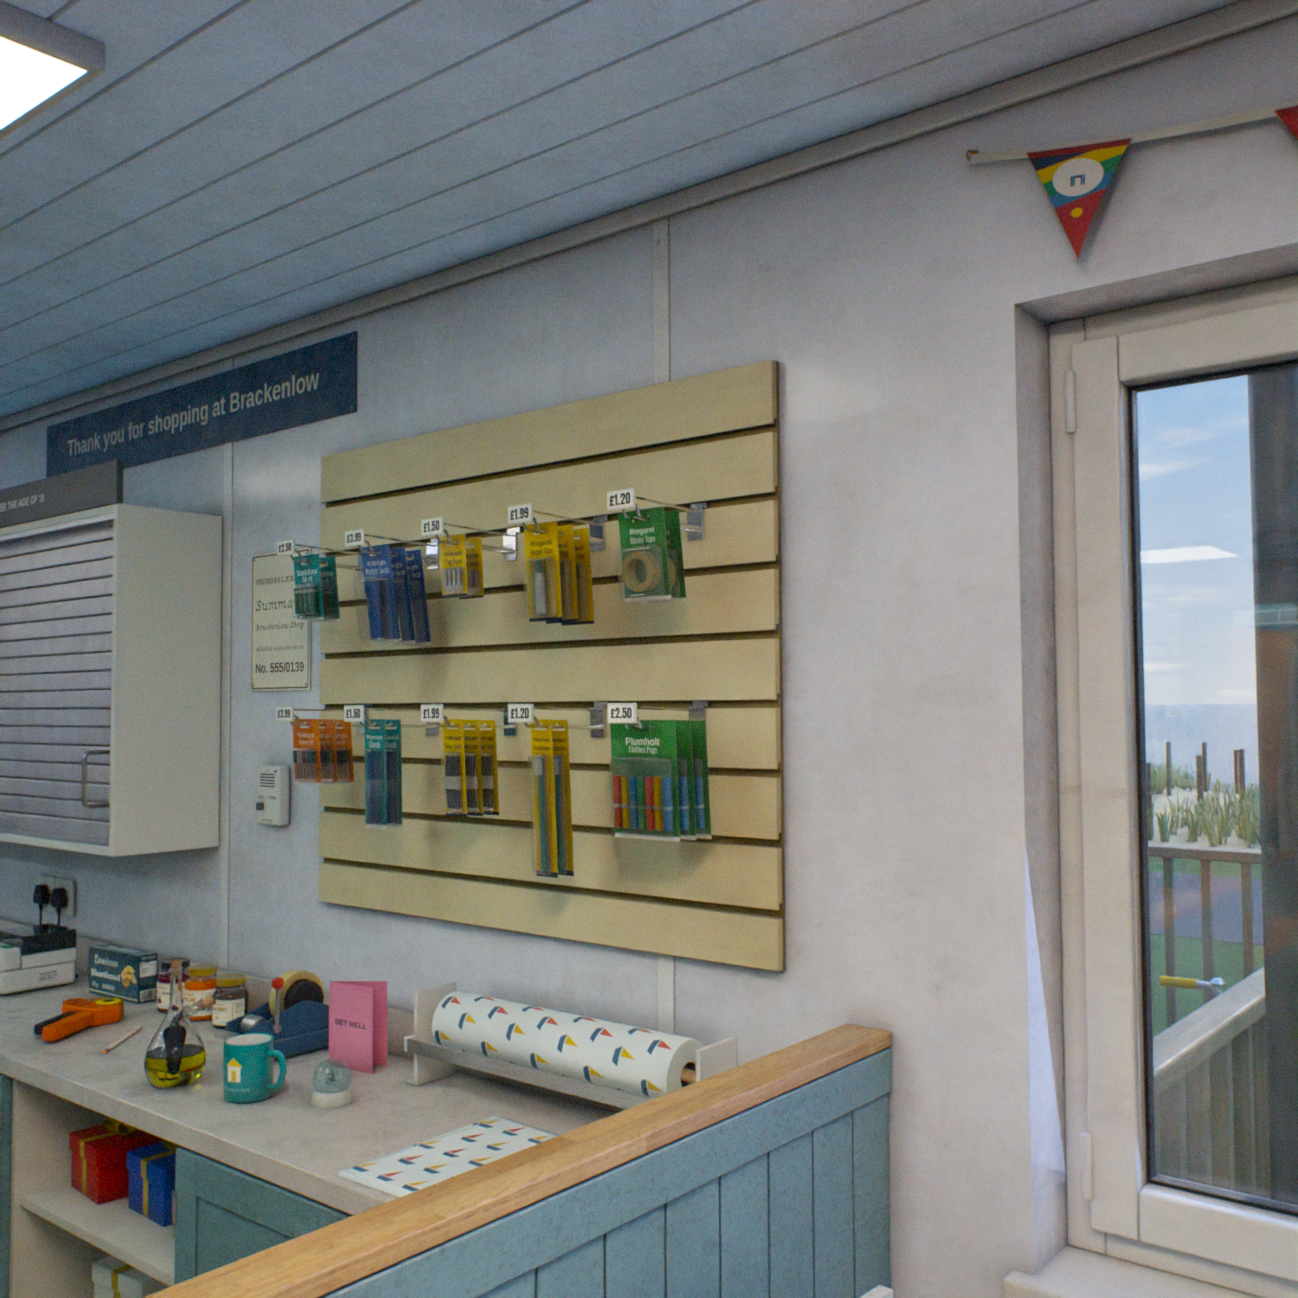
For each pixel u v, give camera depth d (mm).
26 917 3303
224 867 2719
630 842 1970
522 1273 1147
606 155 1837
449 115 1711
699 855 1883
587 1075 1873
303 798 2550
